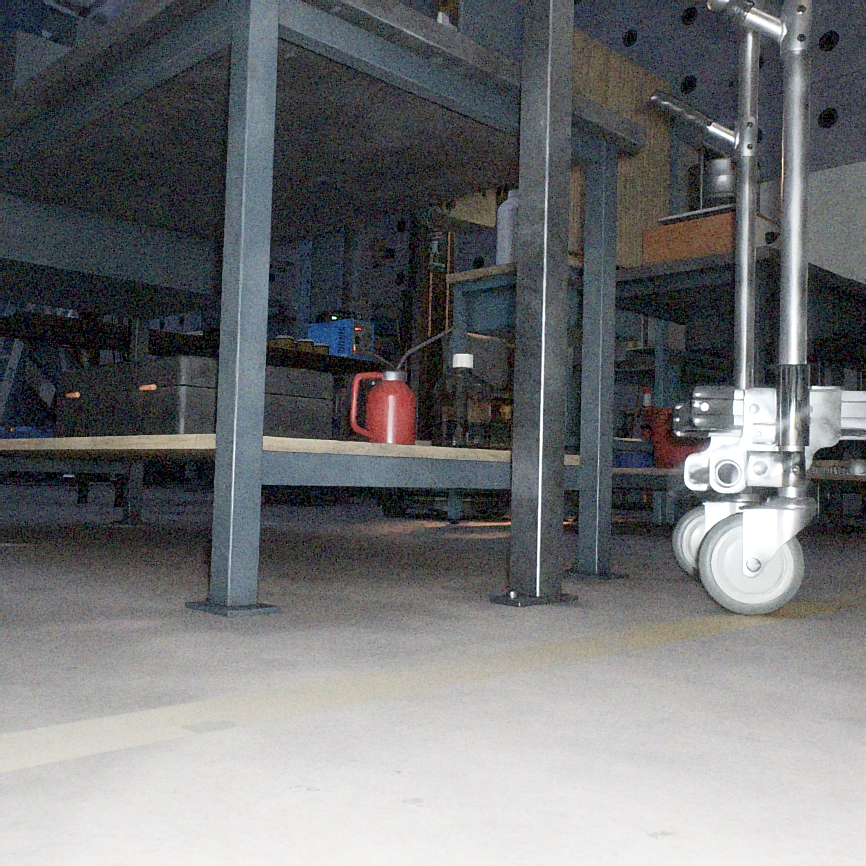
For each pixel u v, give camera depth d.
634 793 0.473
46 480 9.317
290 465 1.106
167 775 0.481
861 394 1.176
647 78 3.281
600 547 1.530
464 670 0.762
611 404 1.558
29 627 0.910
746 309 1.521
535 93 1.221
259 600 1.148
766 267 2.525
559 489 1.207
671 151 3.384
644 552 2.120
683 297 2.961
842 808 0.459
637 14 7.028
